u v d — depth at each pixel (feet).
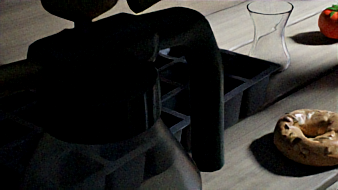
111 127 1.092
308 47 2.955
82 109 1.077
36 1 2.658
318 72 2.699
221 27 3.251
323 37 3.059
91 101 1.083
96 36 1.101
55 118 1.109
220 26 3.265
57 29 2.772
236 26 3.253
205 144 1.419
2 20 2.574
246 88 2.228
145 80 1.150
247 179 2.000
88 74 1.080
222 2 3.474
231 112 2.267
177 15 1.242
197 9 3.352
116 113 1.084
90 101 1.083
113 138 1.101
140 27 1.148
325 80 2.625
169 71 2.436
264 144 2.187
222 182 1.991
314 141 2.021
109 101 1.080
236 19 3.349
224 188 1.961
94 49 1.082
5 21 2.584
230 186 1.969
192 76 1.365
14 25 2.619
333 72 2.692
